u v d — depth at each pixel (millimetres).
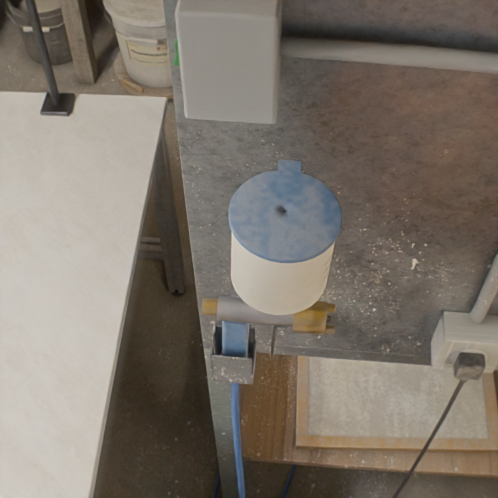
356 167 791
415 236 876
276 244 655
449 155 762
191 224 900
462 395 1694
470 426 1651
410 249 897
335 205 682
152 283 2195
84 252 1386
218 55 622
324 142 766
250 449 1644
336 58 650
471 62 638
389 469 1620
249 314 805
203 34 605
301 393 1698
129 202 1451
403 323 1036
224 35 604
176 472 1877
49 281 1351
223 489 1710
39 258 1379
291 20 647
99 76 2690
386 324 1042
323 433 1647
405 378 1720
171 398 1992
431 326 1036
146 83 2513
